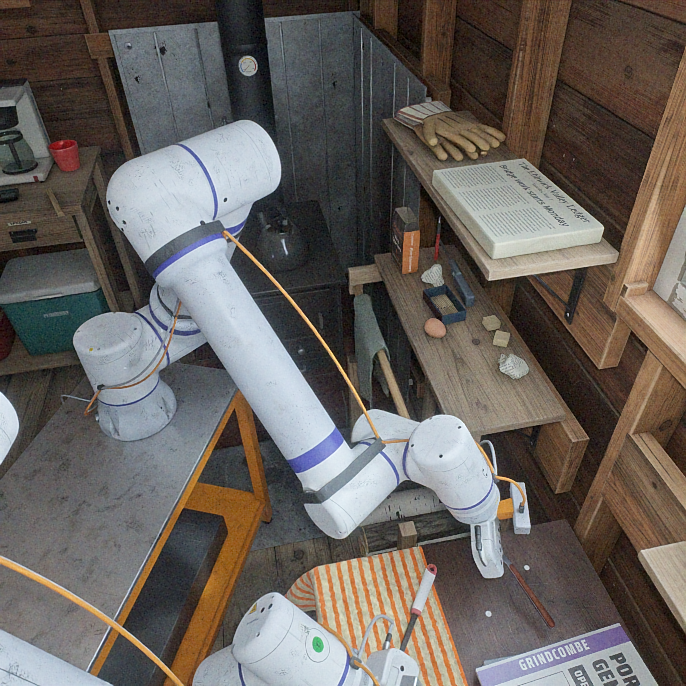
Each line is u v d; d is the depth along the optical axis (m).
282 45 2.386
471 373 1.262
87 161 2.403
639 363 1.057
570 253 0.918
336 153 2.733
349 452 0.946
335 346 2.223
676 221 0.858
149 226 0.854
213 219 0.956
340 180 2.825
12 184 2.256
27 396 2.639
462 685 0.991
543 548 1.182
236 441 2.361
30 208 2.096
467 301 1.425
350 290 1.655
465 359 1.296
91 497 1.335
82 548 1.237
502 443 1.778
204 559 1.735
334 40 2.416
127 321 1.371
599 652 1.000
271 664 0.757
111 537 1.255
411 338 1.358
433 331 1.331
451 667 1.013
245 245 2.208
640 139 0.963
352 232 3.026
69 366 2.786
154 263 0.869
